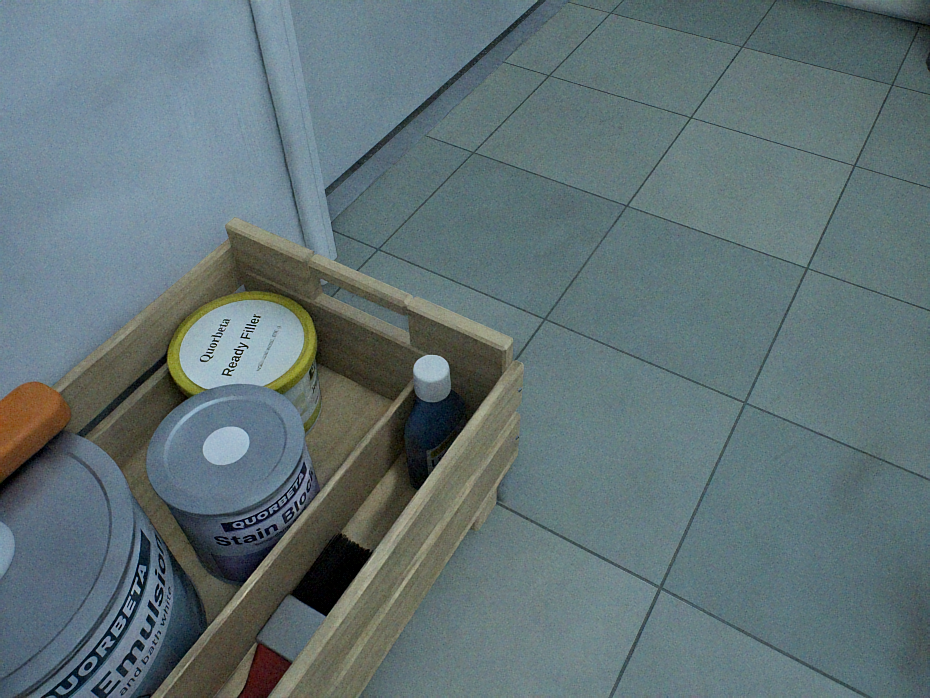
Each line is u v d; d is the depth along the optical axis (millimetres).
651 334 747
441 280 798
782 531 612
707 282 791
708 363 723
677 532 612
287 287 617
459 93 1018
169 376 621
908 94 1008
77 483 432
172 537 575
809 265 805
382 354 609
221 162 618
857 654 550
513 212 866
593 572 592
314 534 537
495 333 528
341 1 780
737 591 581
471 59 1059
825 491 634
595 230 845
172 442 503
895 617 567
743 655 551
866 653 551
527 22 1138
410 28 903
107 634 396
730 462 653
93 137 508
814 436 669
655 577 588
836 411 686
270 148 662
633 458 657
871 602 574
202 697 489
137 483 605
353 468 550
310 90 792
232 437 504
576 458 657
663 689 536
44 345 539
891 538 607
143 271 592
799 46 1089
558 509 626
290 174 690
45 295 524
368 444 556
